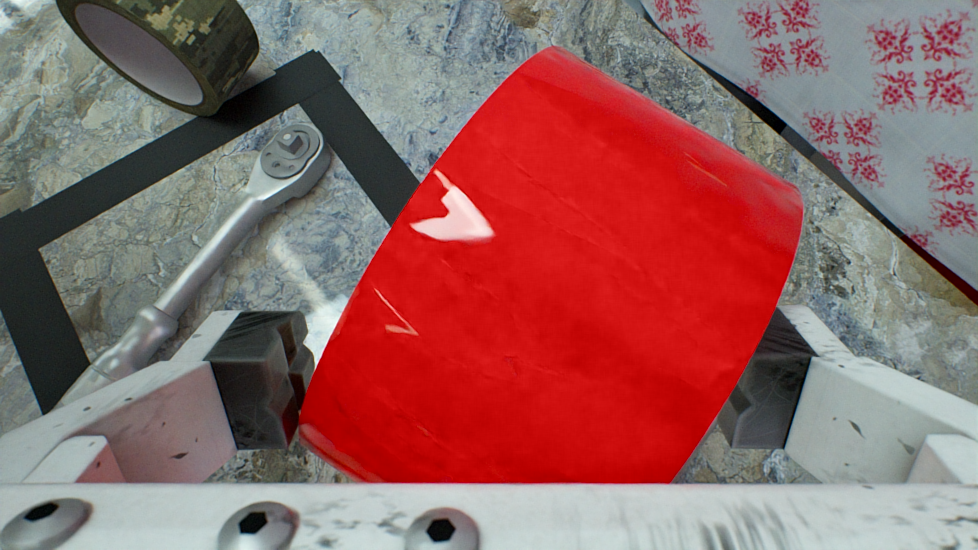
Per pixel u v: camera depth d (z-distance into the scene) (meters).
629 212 0.080
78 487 0.052
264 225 0.393
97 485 0.052
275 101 0.434
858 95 0.353
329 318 0.366
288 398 0.092
